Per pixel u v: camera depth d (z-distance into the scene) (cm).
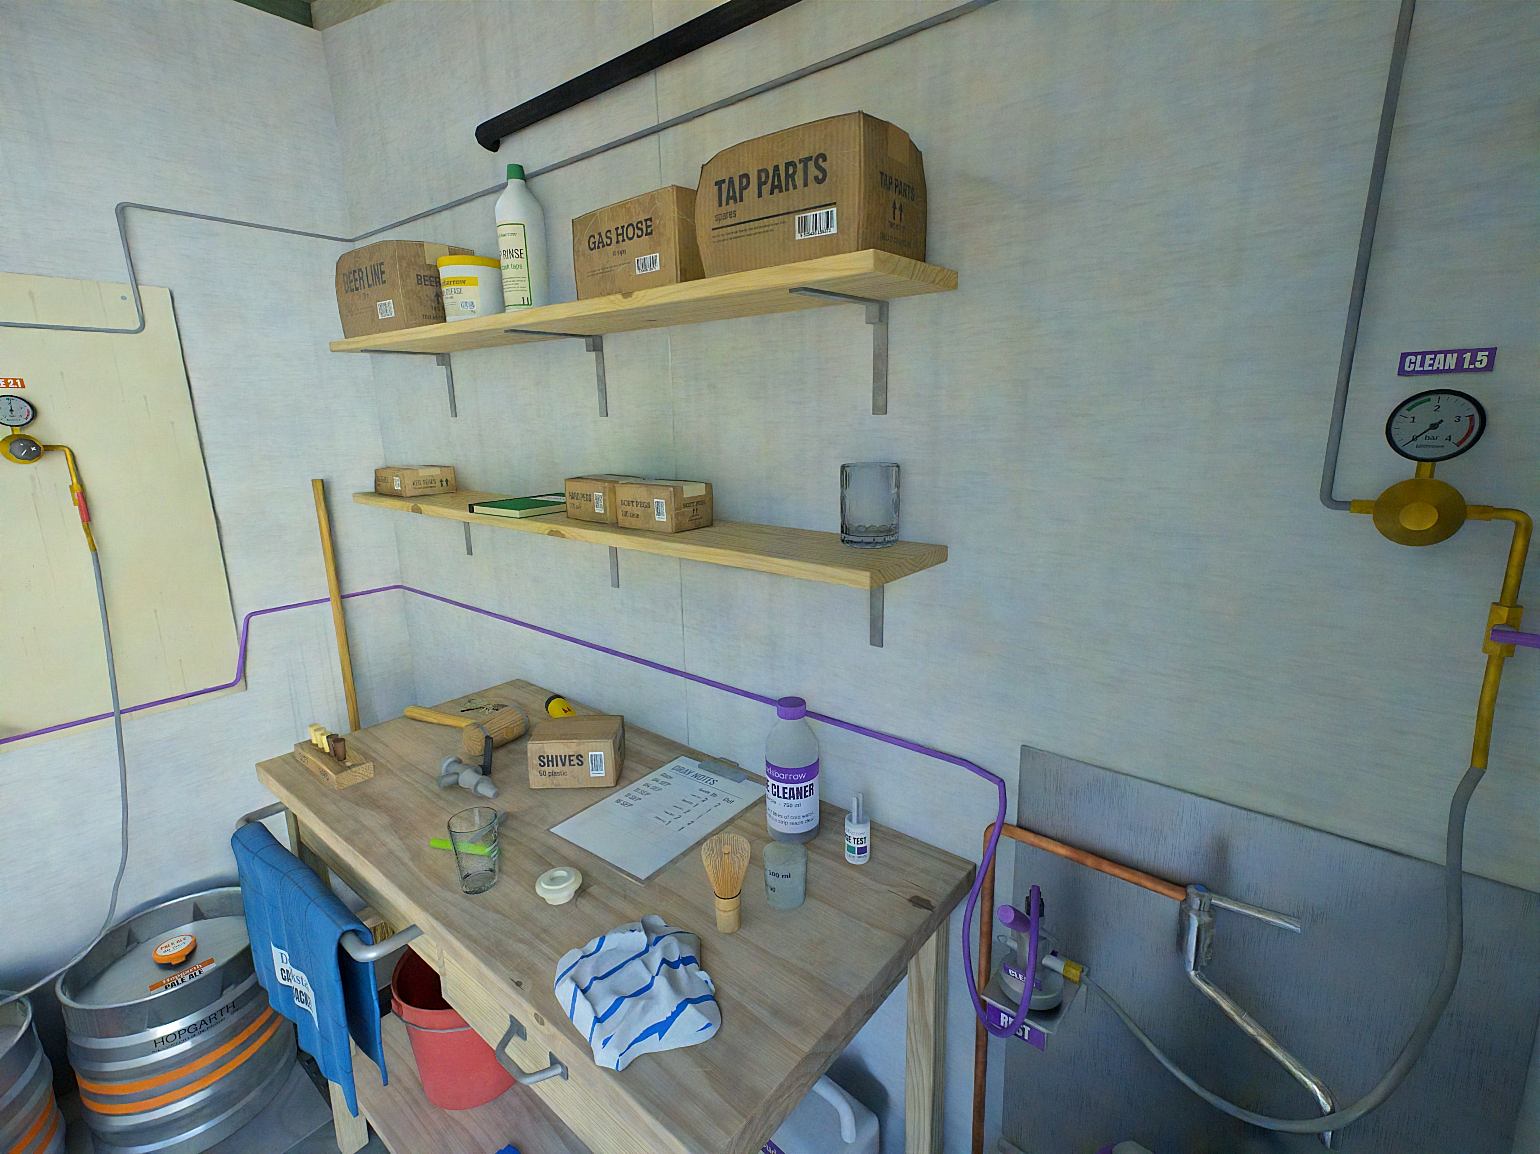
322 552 198.5
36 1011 167.9
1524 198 61.1
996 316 89.7
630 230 99.5
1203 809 83.7
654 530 111.7
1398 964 74.9
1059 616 91.2
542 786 127.4
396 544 212.6
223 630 182.2
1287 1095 83.8
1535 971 68.6
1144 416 81.2
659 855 107.2
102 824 171.7
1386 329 67.6
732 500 123.7
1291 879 79.5
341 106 185.5
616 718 134.7
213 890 180.6
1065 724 93.3
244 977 161.5
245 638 185.7
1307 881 78.6
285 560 192.2
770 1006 80.8
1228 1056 87.1
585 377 143.1
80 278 157.8
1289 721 77.7
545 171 137.4
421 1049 138.0
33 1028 148.8
